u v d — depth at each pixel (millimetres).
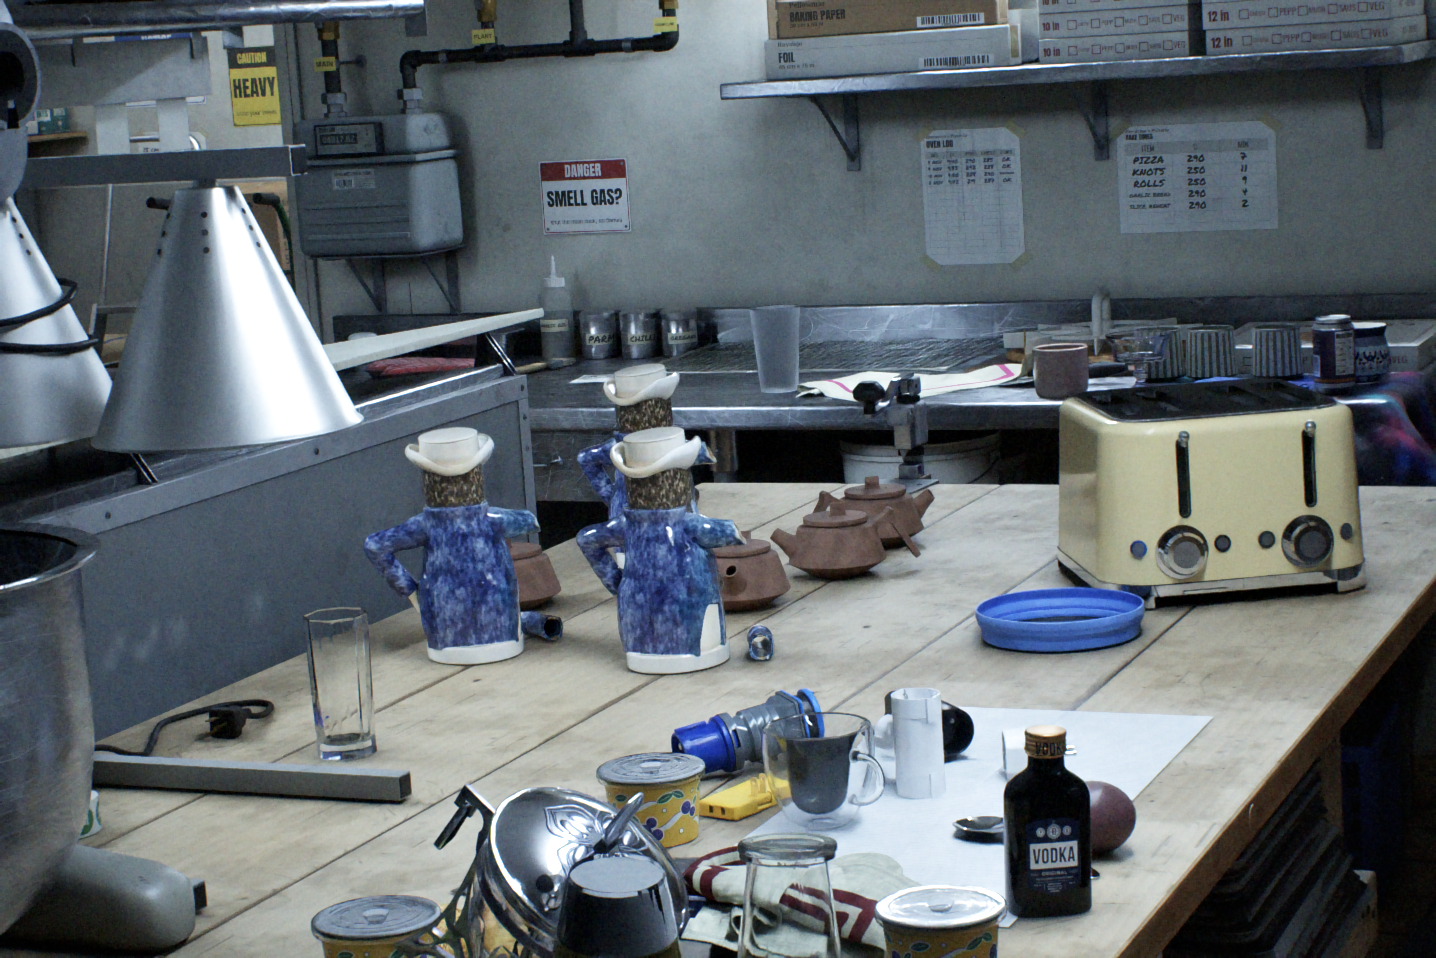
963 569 3446
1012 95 5411
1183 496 3186
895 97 5505
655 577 2990
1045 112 5391
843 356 5348
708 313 5696
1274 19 4844
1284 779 2517
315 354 2337
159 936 2160
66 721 2025
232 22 3450
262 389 2282
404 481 3753
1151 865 2227
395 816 2512
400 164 5719
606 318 5706
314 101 6023
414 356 5859
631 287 5801
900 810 2422
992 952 1953
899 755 2456
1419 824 5215
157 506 3238
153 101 9909
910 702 2439
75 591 2048
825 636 3125
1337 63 4802
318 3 3621
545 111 5810
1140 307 5339
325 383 2331
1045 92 5384
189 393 2273
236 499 3390
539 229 5862
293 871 2364
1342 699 2748
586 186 5800
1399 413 4452
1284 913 3168
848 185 5575
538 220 5859
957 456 4929
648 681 2969
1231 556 3143
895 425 4073
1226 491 3135
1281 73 5201
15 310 2391
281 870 2370
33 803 1995
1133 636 3002
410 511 3768
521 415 4051
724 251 5704
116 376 2332
